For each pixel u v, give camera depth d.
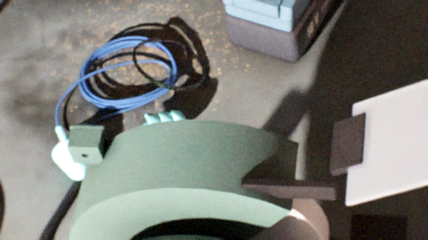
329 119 0.959
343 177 0.921
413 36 1.003
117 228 0.686
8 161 0.978
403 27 1.011
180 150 0.654
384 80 0.977
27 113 1.008
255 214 0.650
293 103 0.975
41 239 0.915
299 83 0.987
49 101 1.013
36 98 1.017
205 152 0.650
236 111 0.978
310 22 0.989
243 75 1.001
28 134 0.993
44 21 1.075
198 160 0.648
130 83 1.013
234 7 0.977
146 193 0.647
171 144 0.659
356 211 0.900
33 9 1.087
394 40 1.003
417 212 0.892
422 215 0.889
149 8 1.067
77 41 1.053
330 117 0.960
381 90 0.971
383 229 0.718
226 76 1.003
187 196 0.644
